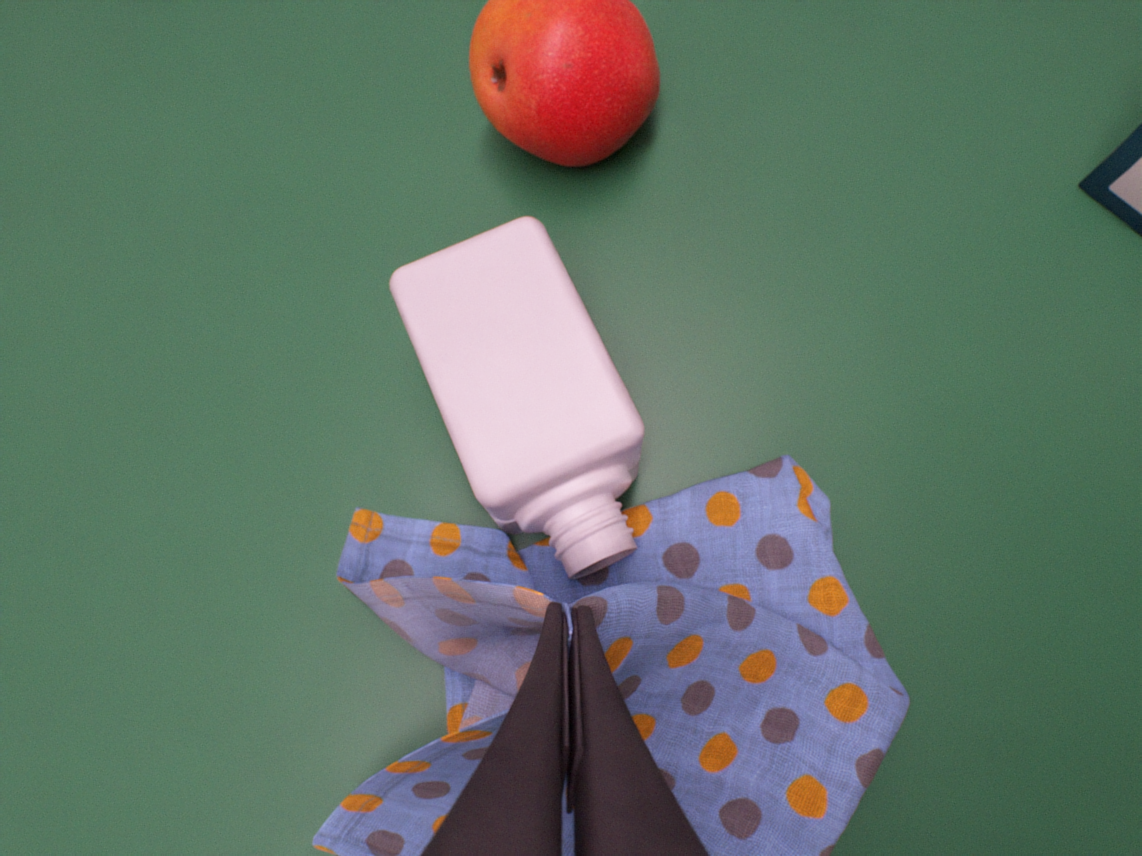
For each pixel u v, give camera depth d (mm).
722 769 242
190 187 335
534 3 265
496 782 114
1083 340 290
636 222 317
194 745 262
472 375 236
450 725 259
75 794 259
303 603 276
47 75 361
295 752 260
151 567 283
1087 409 282
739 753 243
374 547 277
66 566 285
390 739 260
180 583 280
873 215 312
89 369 310
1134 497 271
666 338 300
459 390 234
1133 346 289
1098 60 331
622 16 271
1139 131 274
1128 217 301
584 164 307
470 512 283
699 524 268
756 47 342
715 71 339
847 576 268
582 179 325
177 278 321
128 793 258
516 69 268
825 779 237
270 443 295
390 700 264
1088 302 295
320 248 321
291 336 309
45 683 271
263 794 256
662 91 337
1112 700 250
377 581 226
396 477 288
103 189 338
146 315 316
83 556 285
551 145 288
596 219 318
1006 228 307
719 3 351
